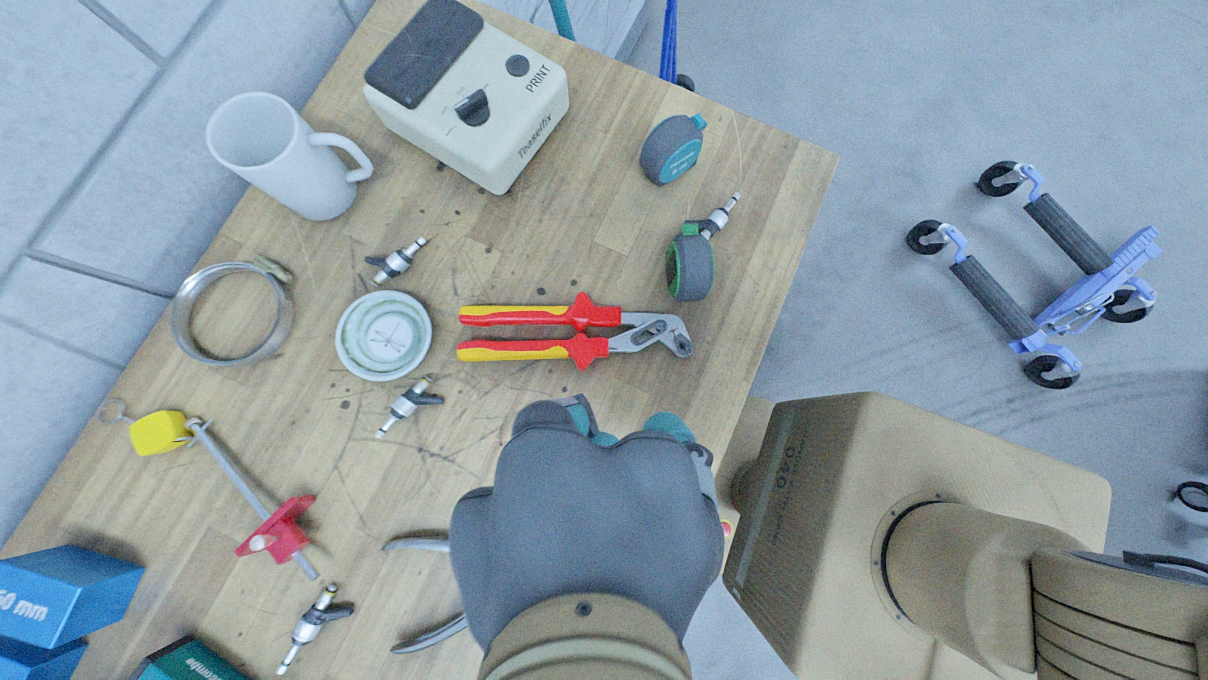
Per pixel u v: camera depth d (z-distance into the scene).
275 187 0.380
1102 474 1.346
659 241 0.459
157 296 0.428
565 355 0.412
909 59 1.591
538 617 0.100
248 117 0.382
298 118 0.365
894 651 0.453
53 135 0.316
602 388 0.429
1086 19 1.657
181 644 0.364
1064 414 1.376
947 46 1.608
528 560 0.114
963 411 1.364
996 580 0.353
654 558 0.119
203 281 0.421
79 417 0.409
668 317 0.429
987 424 1.360
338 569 0.390
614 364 0.434
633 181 0.470
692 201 0.469
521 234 0.454
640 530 0.124
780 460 0.658
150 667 0.336
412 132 0.423
